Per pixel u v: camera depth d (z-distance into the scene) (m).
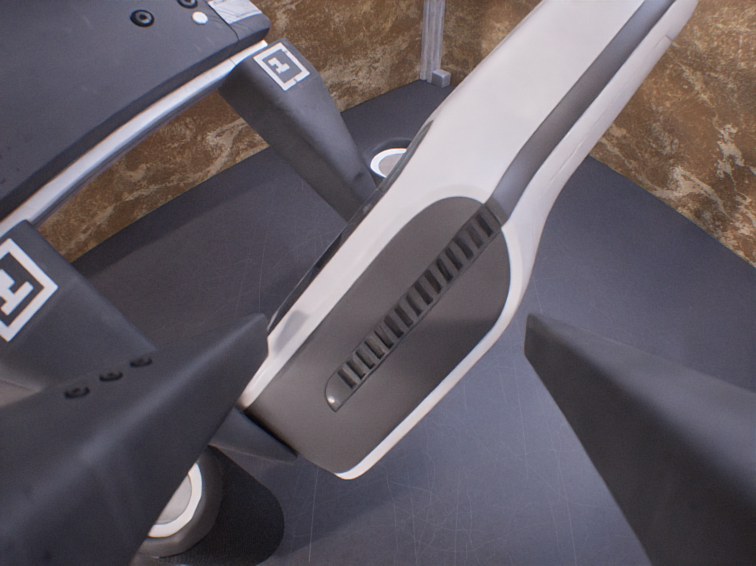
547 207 0.118
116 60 0.102
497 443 0.372
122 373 0.062
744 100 0.407
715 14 0.383
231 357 0.084
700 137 0.479
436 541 0.319
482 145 0.106
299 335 0.111
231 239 0.535
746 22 0.369
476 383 0.410
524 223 0.109
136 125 0.115
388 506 0.339
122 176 0.509
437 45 0.748
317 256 0.515
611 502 0.328
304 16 0.550
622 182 0.613
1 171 0.078
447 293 0.110
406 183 0.108
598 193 0.592
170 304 0.472
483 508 0.335
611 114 0.111
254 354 0.098
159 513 0.052
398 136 0.676
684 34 0.418
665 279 0.489
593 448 0.062
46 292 0.085
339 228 0.544
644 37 0.101
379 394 0.117
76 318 0.089
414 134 0.680
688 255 0.516
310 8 0.546
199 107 0.532
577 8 0.100
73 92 0.092
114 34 0.103
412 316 0.111
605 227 0.547
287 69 0.151
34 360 0.080
